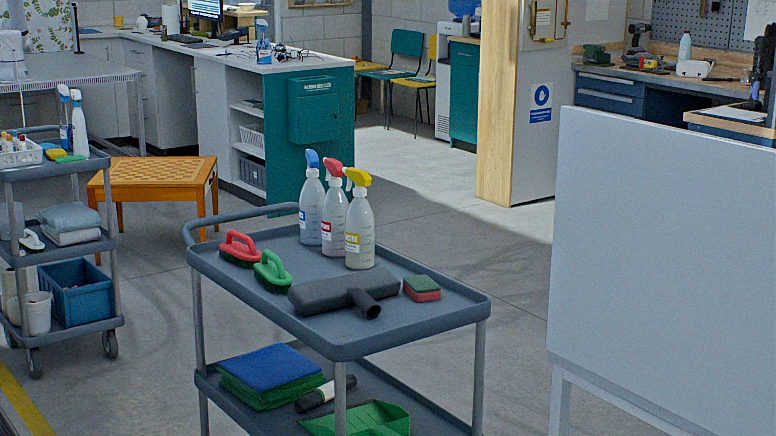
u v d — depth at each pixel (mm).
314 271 2425
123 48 7381
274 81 5594
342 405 1997
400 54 8746
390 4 8739
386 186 6530
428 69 8446
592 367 2060
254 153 5915
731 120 4266
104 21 7694
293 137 5686
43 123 7161
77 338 4127
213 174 5222
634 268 1913
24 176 3488
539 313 4427
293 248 2594
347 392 2558
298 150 5812
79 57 6731
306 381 2522
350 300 2174
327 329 2081
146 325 4266
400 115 8914
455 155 7410
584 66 5941
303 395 2528
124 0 7766
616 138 1894
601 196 1954
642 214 1872
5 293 3881
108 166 3671
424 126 8451
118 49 7360
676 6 6174
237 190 6247
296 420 2411
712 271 1757
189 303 4514
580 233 2021
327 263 2482
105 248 3746
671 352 1871
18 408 3531
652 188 1840
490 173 6137
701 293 1787
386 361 3933
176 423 3436
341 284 2202
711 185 1727
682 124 5950
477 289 4711
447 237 5484
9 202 3492
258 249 2584
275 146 5708
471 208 6042
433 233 5553
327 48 9027
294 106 5613
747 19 5770
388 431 2227
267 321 4318
